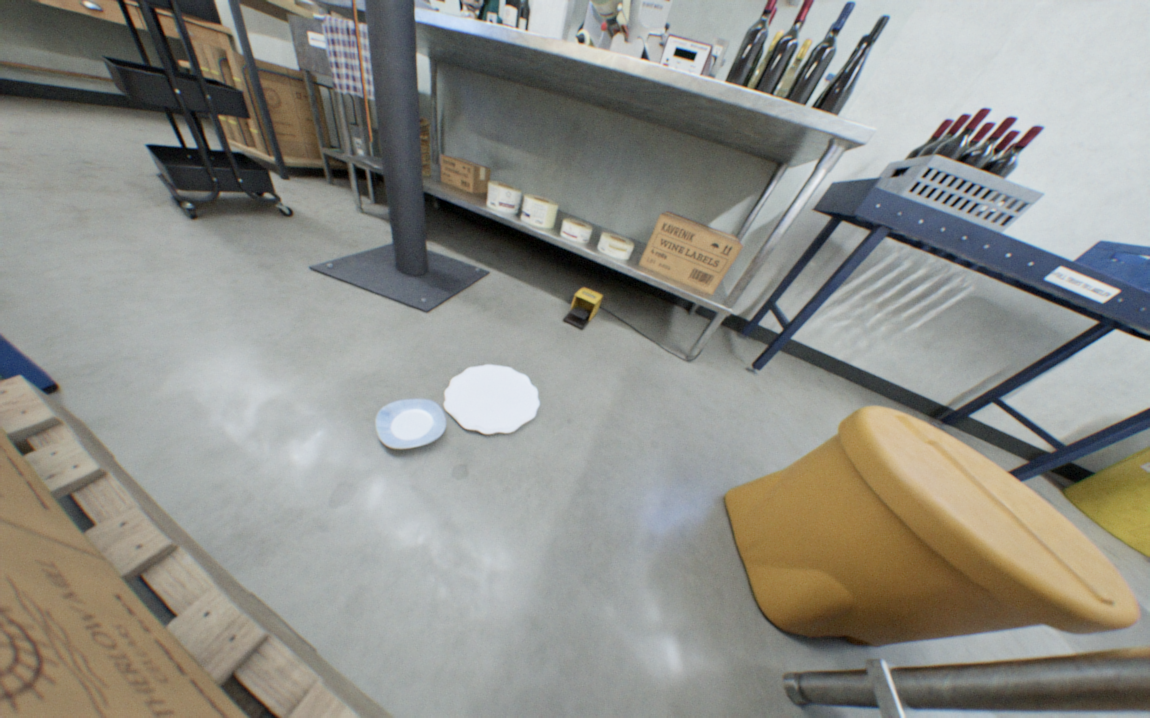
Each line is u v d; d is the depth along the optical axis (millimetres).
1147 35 751
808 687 410
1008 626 322
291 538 427
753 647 480
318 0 1041
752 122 851
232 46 2143
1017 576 282
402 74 778
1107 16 766
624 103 1181
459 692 354
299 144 1825
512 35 872
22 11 1547
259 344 696
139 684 174
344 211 1558
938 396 1492
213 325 699
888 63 1006
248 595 343
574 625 443
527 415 756
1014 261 825
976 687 264
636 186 1568
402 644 374
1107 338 1111
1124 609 267
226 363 628
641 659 430
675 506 667
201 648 251
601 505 619
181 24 811
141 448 452
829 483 468
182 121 2198
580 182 1672
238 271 896
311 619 366
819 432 1101
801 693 421
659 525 618
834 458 481
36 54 1653
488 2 1101
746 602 537
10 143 1134
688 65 931
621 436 799
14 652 128
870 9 958
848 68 786
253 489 460
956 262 1146
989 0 845
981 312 1251
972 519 323
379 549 450
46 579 187
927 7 905
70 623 172
